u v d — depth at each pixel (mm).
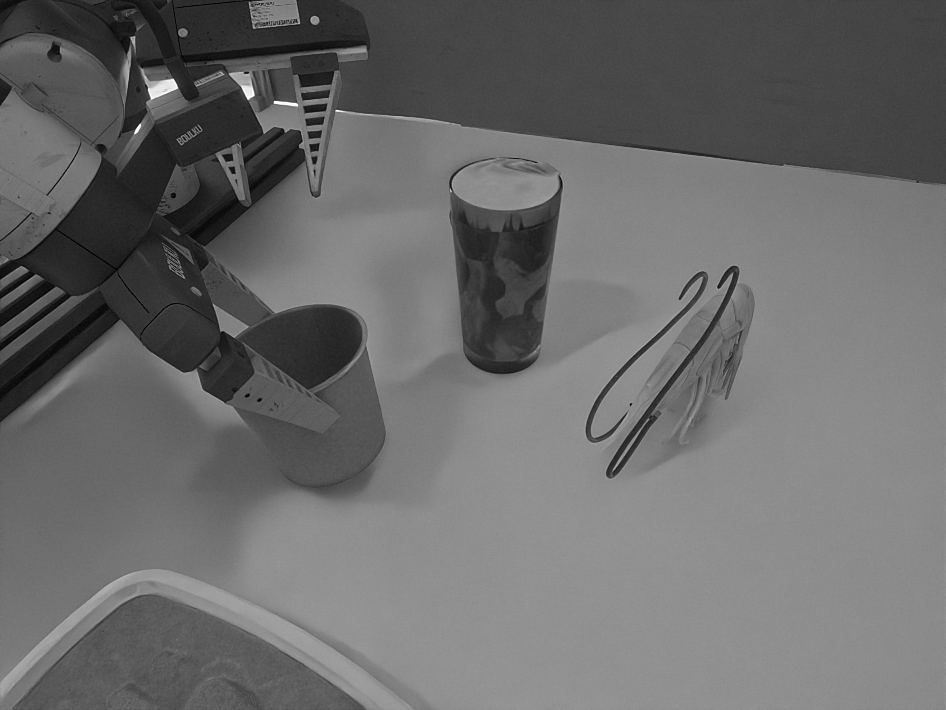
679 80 793
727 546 415
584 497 445
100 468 470
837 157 788
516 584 398
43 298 557
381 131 905
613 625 378
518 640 372
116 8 408
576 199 753
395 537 424
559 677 357
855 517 429
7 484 460
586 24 785
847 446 474
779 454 470
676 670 358
